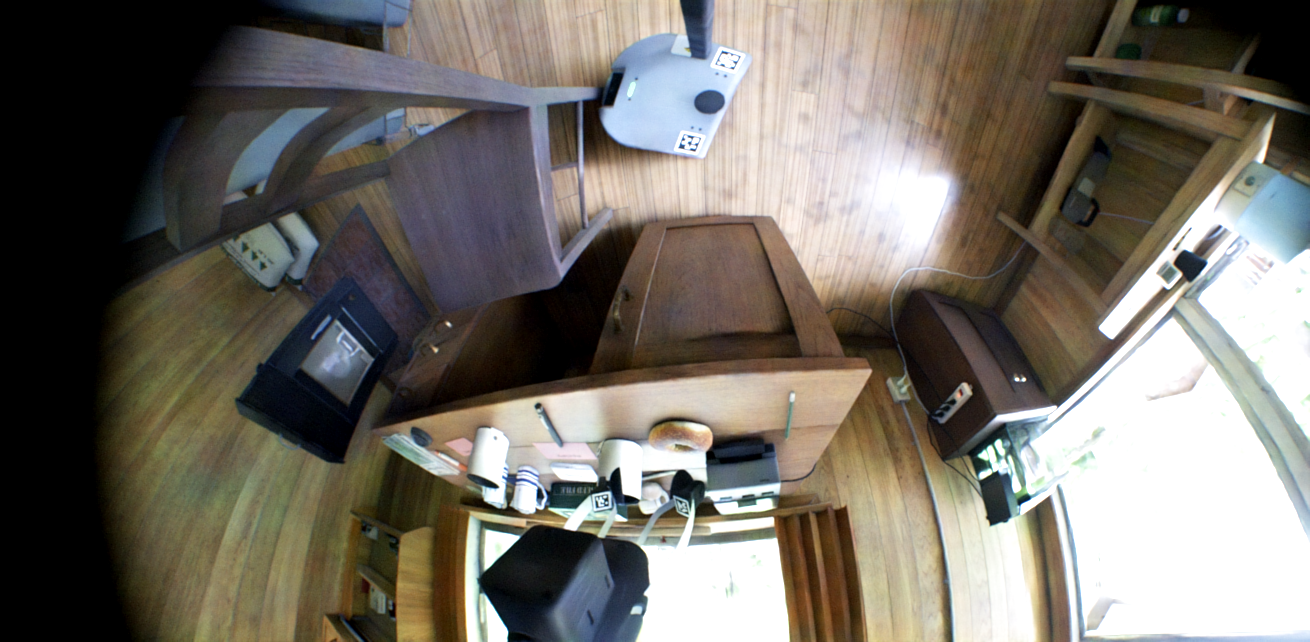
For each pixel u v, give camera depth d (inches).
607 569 4.14
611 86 10.06
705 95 12.18
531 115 5.71
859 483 37.83
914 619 27.01
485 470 13.92
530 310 32.44
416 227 7.08
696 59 8.66
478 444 14.24
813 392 16.21
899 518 35.00
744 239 25.11
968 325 35.85
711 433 18.49
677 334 17.53
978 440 32.36
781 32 7.37
